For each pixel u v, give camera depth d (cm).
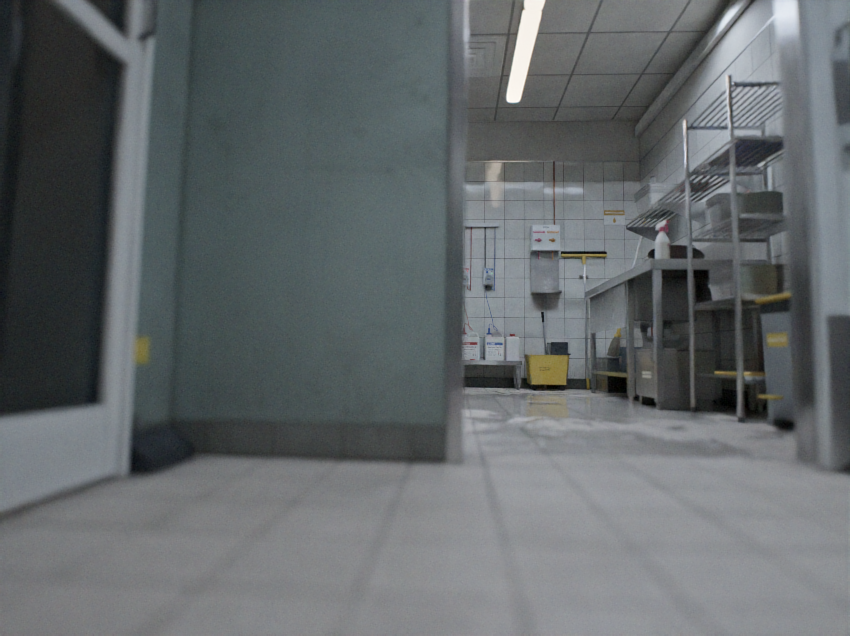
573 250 531.0
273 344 153.9
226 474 128.5
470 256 537.0
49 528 86.0
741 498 111.6
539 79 462.7
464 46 156.5
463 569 72.9
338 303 153.6
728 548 81.6
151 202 143.5
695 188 363.8
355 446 149.6
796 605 62.2
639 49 414.1
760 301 244.2
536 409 305.5
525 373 524.5
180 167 158.5
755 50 323.6
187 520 92.2
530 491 116.5
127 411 123.4
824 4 145.9
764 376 255.7
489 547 81.5
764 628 56.8
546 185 537.8
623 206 531.3
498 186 540.9
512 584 68.2
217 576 69.1
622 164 534.6
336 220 155.6
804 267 152.3
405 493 113.4
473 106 515.3
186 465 137.8
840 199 141.6
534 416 268.3
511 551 79.9
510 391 468.9
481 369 527.5
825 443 137.5
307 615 59.1
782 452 168.5
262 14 162.3
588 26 386.6
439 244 153.1
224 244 157.2
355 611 60.3
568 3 361.6
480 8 368.8
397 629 56.4
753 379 250.6
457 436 147.8
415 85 157.3
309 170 157.3
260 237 156.7
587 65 438.8
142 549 78.0
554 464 146.7
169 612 59.4
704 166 302.4
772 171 306.5
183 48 158.8
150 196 143.0
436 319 151.5
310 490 114.6
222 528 88.4
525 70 431.6
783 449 174.1
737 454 164.4
